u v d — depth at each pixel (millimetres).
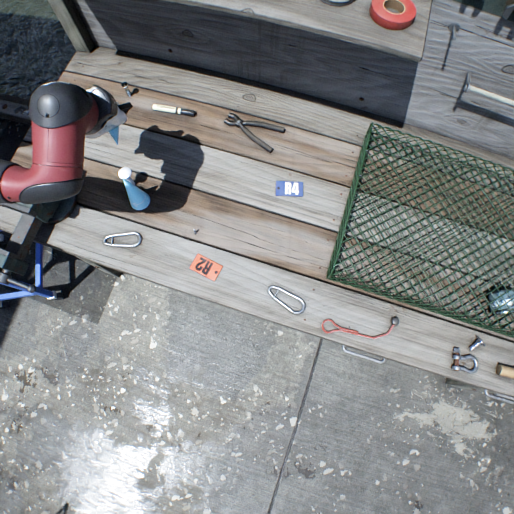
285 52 951
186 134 1052
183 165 1026
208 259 952
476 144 1030
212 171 1020
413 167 1022
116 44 1114
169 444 1637
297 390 1698
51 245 968
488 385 867
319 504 1566
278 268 948
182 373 1720
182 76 1108
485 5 640
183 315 1791
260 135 1050
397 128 1056
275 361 1733
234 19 894
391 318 913
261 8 646
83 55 1139
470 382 870
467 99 887
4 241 1845
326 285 935
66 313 1795
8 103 2030
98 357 1739
